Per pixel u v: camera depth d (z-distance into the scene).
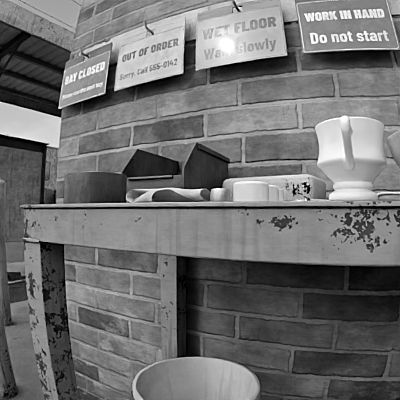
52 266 0.444
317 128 0.309
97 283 1.000
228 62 0.749
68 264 1.068
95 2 1.071
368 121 0.268
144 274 0.910
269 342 0.737
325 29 0.634
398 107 0.601
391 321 0.602
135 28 0.955
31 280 0.436
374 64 0.622
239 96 0.784
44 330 0.424
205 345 0.817
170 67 0.829
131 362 0.936
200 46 0.788
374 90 0.627
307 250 0.258
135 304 0.926
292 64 0.719
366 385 0.614
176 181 0.547
